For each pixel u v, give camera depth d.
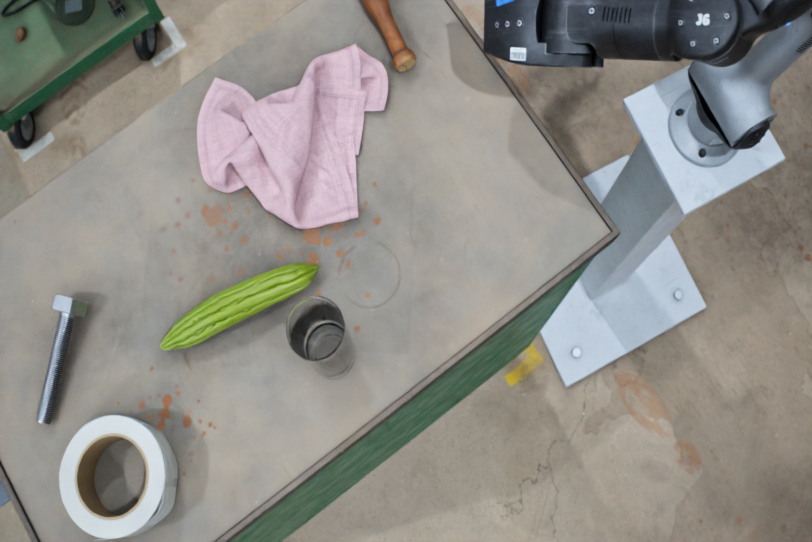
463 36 0.986
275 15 1.941
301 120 0.919
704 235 1.811
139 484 0.871
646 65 1.905
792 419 1.718
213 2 1.951
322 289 0.918
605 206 1.449
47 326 0.911
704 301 1.778
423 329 0.907
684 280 1.775
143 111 1.889
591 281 1.706
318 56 0.982
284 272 0.888
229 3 1.950
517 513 1.682
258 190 0.928
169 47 1.925
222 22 1.939
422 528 1.676
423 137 0.958
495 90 0.970
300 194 0.939
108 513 0.852
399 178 0.946
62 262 0.927
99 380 0.897
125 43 1.807
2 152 1.870
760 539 1.663
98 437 0.835
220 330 0.887
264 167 0.934
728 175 1.084
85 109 1.892
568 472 1.699
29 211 0.942
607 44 0.776
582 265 0.936
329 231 0.933
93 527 0.815
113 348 0.905
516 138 0.956
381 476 1.701
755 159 1.089
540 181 0.944
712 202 1.828
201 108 0.967
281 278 0.884
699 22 0.706
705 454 1.704
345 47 0.984
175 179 0.949
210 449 0.879
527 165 0.949
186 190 0.945
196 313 0.878
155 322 0.911
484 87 0.971
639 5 0.746
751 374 1.741
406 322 0.909
